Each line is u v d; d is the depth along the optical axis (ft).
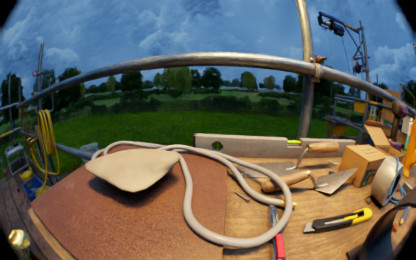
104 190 0.717
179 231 0.530
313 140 1.236
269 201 0.729
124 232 0.471
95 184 0.751
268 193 0.851
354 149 0.819
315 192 0.778
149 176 0.708
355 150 0.798
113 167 0.683
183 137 35.267
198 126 44.852
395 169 0.311
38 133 2.231
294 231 0.526
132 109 73.243
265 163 1.225
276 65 1.358
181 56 1.463
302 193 0.798
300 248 0.418
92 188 0.705
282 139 1.281
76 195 0.599
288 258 0.387
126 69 1.581
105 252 0.339
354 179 0.731
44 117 1.856
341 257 0.262
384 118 3.221
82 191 0.651
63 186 0.627
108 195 0.683
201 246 0.460
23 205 1.532
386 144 0.789
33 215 0.302
